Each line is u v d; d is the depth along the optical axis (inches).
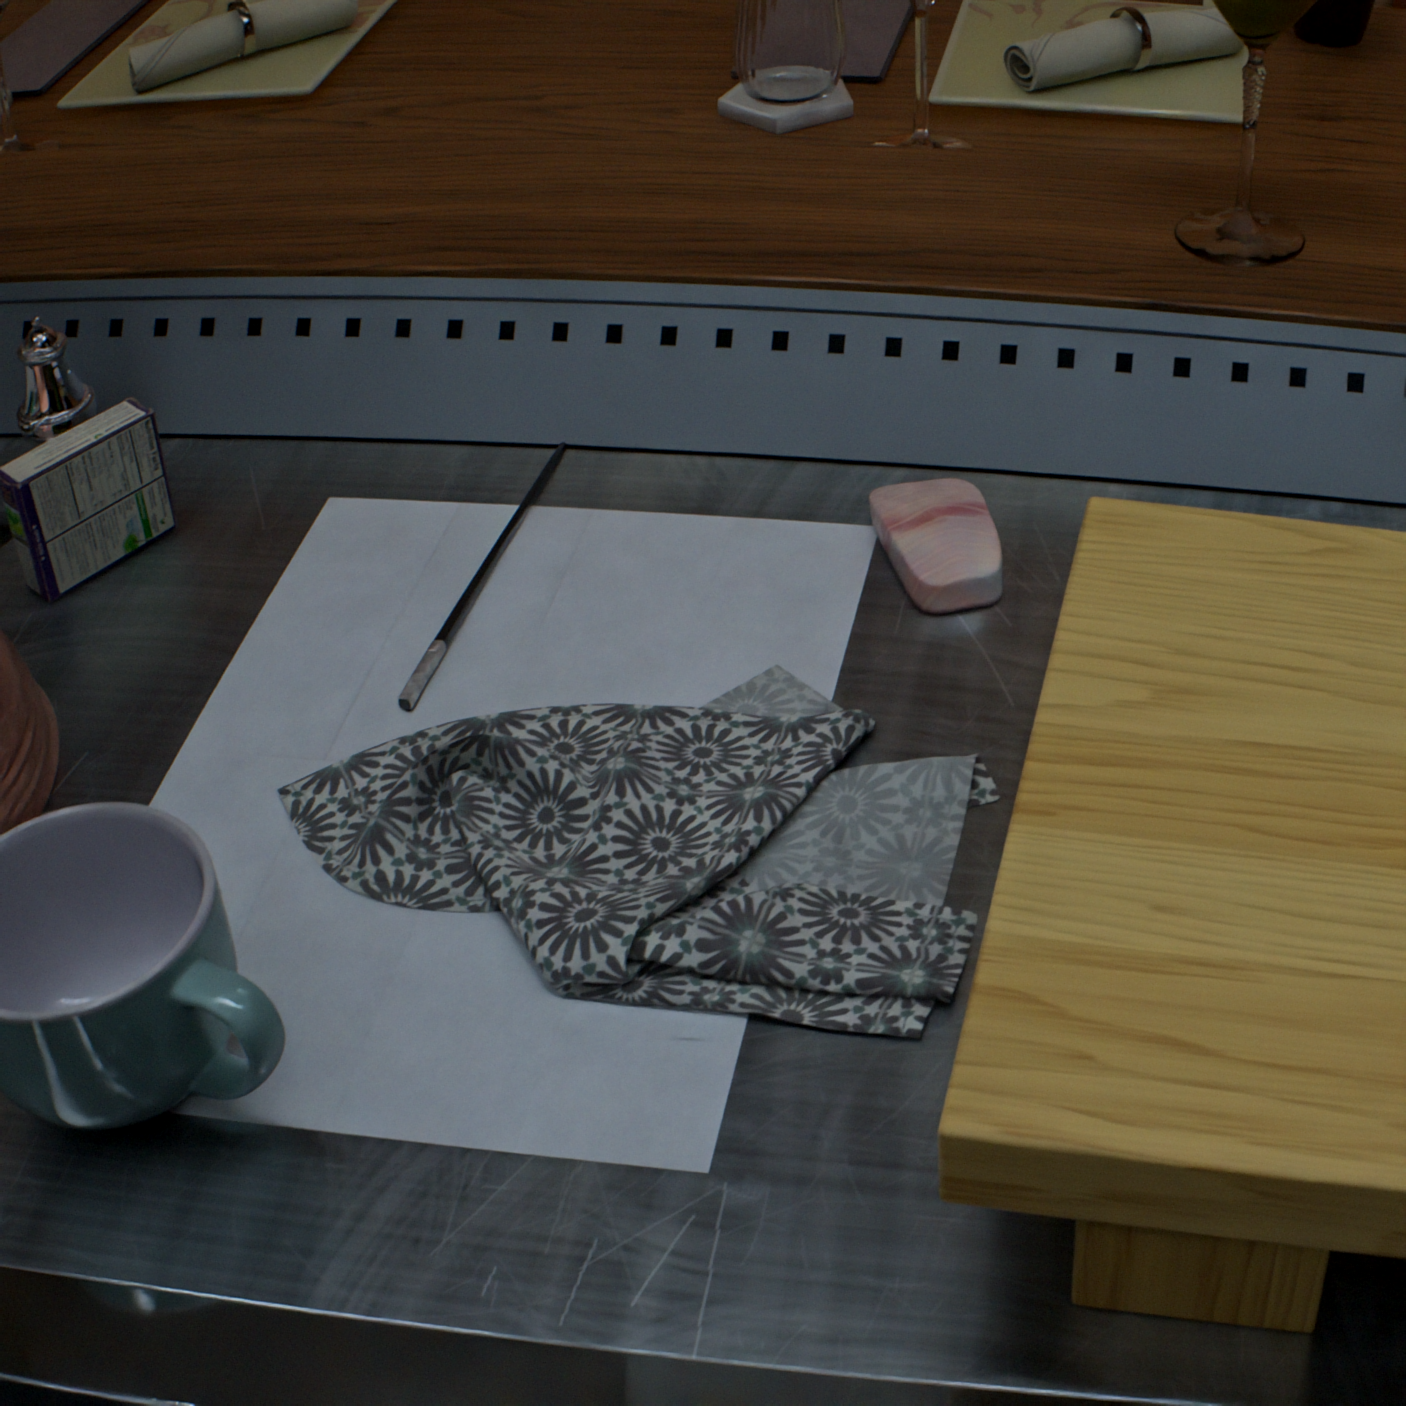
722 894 35.22
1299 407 44.49
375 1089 31.98
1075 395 44.54
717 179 47.83
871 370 44.55
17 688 35.74
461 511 42.99
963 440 44.66
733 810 36.11
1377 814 31.14
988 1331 29.60
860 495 43.92
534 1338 29.02
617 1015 33.36
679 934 33.49
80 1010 28.08
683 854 35.50
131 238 45.68
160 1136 31.02
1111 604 34.41
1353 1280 30.54
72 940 32.14
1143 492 44.49
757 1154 31.58
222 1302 28.88
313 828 35.96
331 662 39.30
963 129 54.42
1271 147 54.55
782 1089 32.50
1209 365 44.43
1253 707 32.73
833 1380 28.77
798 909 34.52
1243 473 44.64
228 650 39.47
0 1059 28.61
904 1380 28.94
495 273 44.55
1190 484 46.10
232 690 38.60
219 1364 28.14
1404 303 44.95
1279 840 30.63
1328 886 30.01
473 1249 30.01
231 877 35.06
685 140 49.39
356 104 55.24
